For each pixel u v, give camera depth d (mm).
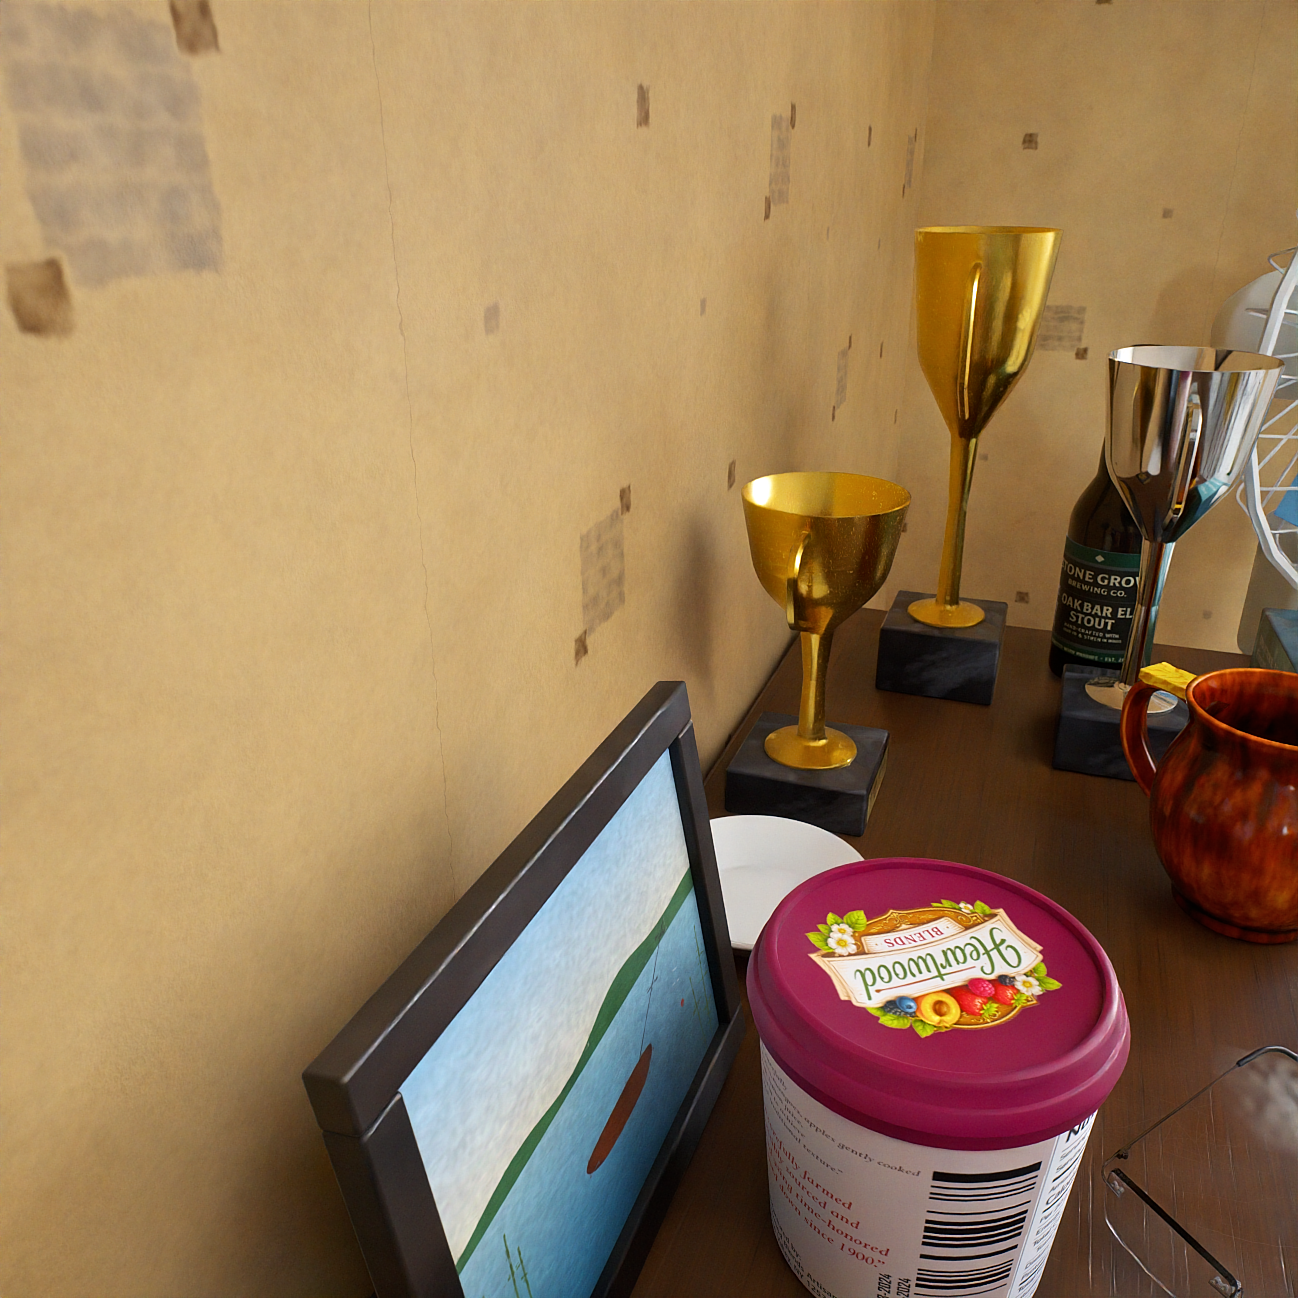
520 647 425
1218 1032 465
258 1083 306
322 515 299
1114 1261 368
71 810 232
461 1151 278
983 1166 301
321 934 325
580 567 470
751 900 538
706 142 546
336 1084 231
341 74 281
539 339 405
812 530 540
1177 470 583
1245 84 1083
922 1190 308
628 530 517
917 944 346
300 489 289
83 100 212
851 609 576
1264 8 1056
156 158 230
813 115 736
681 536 593
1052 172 1170
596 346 454
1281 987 490
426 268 330
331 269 288
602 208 441
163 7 227
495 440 384
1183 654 824
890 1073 295
